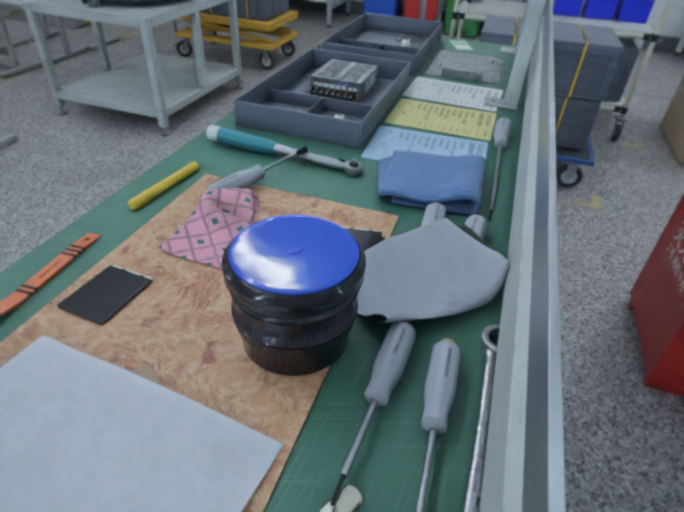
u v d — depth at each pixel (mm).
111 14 2421
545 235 326
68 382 453
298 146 883
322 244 460
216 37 3729
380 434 430
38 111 2929
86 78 3014
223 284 574
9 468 386
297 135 911
